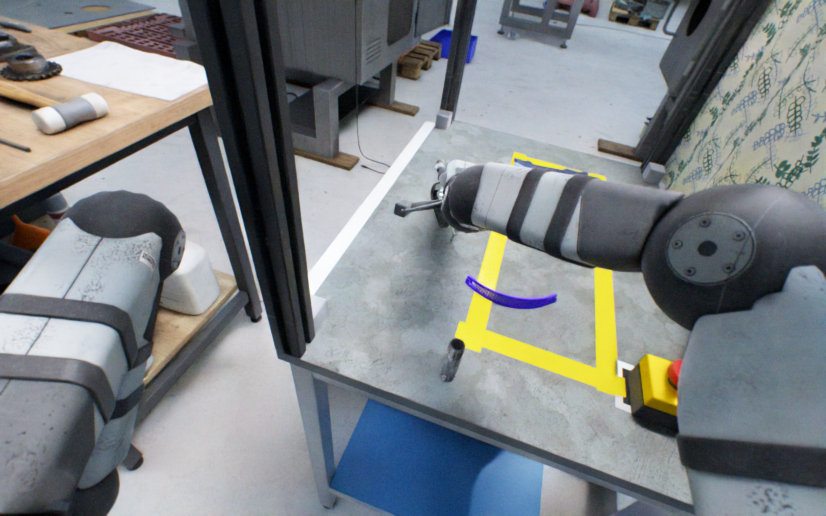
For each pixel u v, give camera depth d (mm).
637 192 245
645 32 6395
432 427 1055
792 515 163
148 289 313
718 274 193
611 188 259
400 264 660
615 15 6647
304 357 513
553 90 3817
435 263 672
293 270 409
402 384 502
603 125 3328
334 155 2367
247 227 366
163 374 1118
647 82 4387
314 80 3086
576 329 603
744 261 186
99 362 249
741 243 188
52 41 950
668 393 477
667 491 446
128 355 290
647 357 514
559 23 6089
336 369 506
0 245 1218
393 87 2965
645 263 236
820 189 503
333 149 2329
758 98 699
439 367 526
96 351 249
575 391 525
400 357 530
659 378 491
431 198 770
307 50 2156
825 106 533
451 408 487
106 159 747
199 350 1209
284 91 299
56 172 631
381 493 927
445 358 482
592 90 3958
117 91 804
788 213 185
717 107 830
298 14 2045
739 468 178
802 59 605
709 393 193
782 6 705
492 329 584
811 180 524
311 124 2425
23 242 1344
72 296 263
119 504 1039
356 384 508
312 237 1881
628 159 2912
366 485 935
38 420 213
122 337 273
